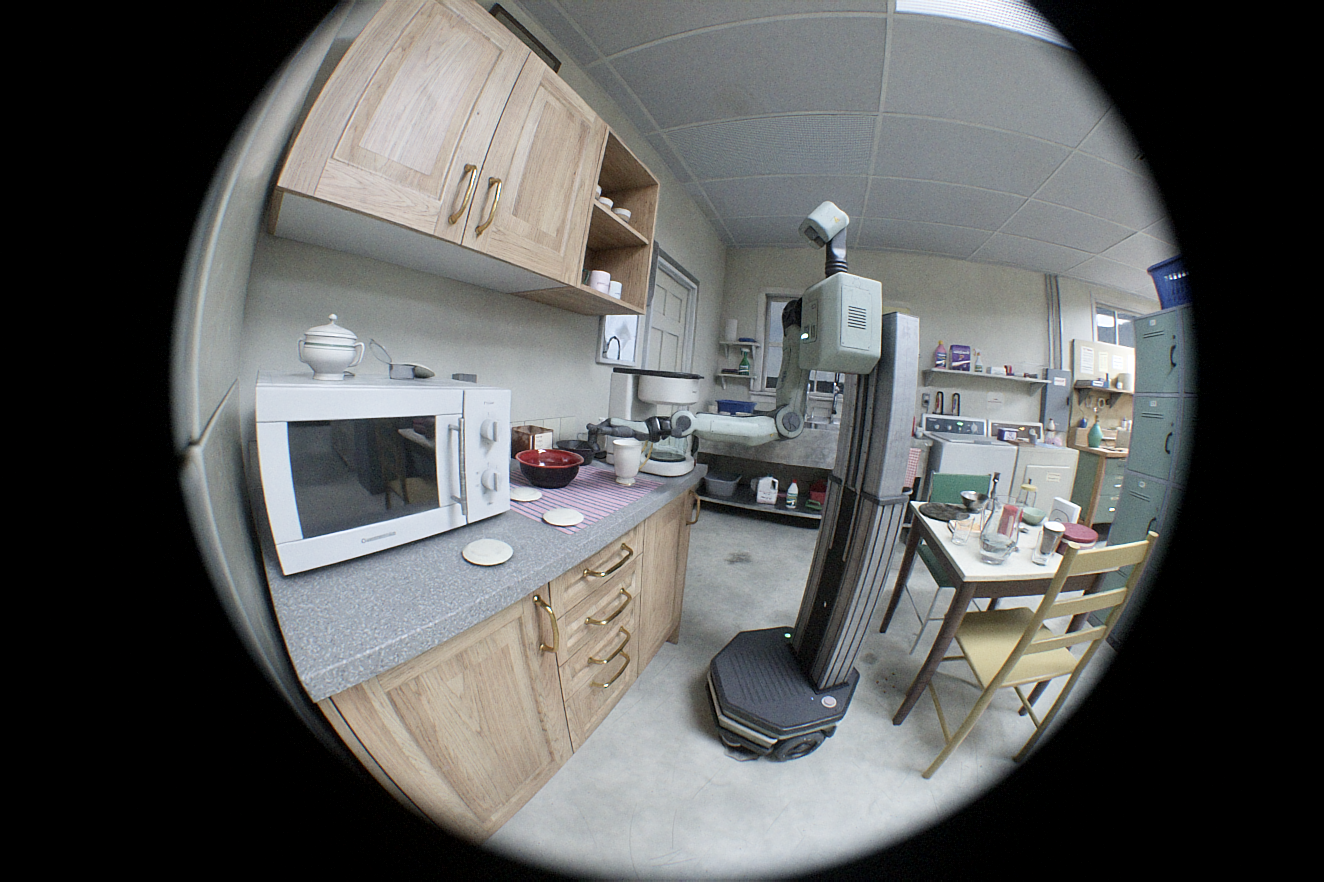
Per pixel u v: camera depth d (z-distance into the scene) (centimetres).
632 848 30.2
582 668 62.0
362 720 15.3
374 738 15.3
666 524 103.7
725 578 188.6
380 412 36.7
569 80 108.5
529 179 71.2
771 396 328.8
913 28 63.9
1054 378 208.0
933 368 246.5
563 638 55.6
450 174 51.1
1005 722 46.7
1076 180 92.0
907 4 54.2
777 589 175.5
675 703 90.4
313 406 26.9
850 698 68.9
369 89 28.8
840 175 183.4
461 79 44.5
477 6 37.8
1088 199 98.3
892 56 82.0
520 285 93.8
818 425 301.4
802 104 128.0
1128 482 75.0
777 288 327.7
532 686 45.9
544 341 127.1
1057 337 212.5
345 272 54.0
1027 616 63.7
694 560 210.0
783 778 54.7
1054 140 78.3
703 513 297.2
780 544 238.1
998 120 88.9
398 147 38.8
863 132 137.0
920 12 55.2
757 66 107.8
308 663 12.2
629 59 108.1
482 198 60.0
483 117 53.4
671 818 41.5
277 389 22.0
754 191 225.2
